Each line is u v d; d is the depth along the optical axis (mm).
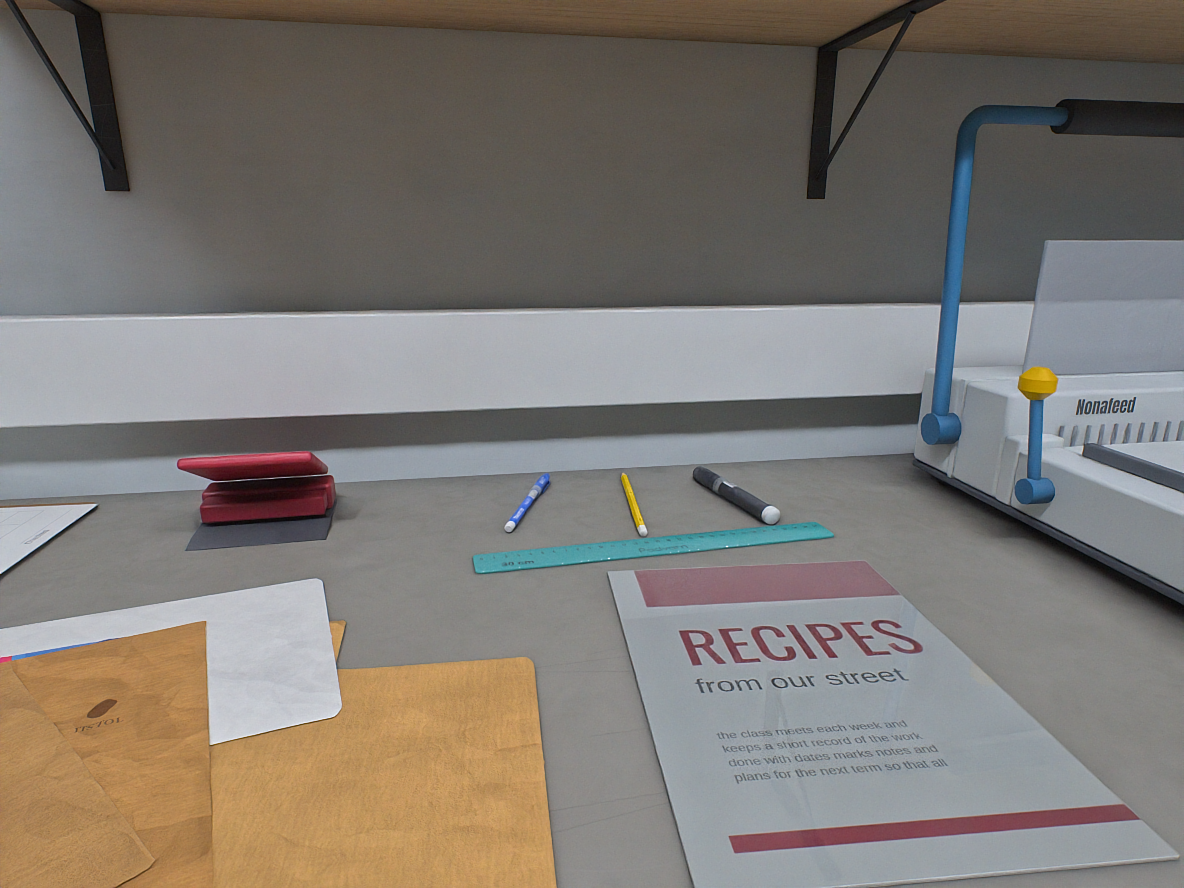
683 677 441
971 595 547
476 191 731
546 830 329
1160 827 334
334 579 569
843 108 770
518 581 567
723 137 758
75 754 369
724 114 751
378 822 334
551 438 817
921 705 416
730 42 729
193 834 323
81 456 738
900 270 832
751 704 416
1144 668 456
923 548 628
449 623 506
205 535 640
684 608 522
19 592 547
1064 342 731
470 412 793
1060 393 667
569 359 759
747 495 706
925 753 378
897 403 879
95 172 671
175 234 696
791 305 805
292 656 460
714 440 852
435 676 442
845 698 422
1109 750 384
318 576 574
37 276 686
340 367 722
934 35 701
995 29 679
